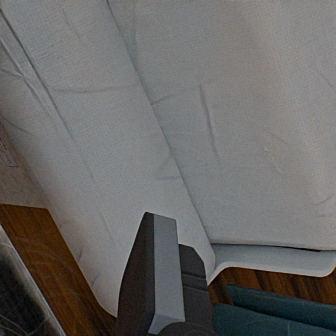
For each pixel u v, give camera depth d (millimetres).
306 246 452
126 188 410
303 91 388
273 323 1118
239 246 501
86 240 430
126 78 409
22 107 387
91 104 387
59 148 395
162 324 91
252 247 492
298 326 1073
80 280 1261
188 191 497
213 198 485
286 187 433
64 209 425
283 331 1099
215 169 465
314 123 397
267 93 396
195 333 84
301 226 444
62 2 367
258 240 481
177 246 111
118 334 111
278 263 456
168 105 456
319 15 380
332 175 413
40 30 364
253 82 398
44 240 1198
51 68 373
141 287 100
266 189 446
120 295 125
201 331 85
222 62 404
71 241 451
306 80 386
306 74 385
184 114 453
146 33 430
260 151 429
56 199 424
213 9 385
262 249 483
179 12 402
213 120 439
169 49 426
